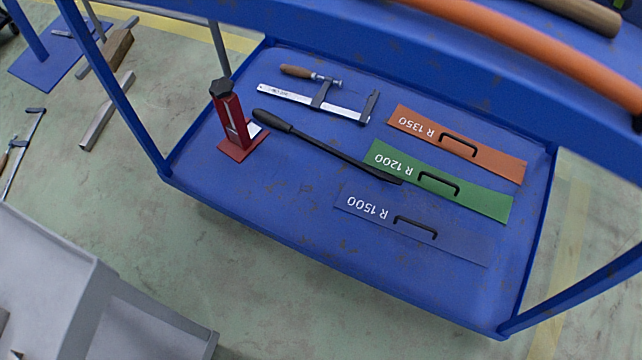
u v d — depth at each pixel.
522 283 0.877
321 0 0.373
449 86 0.322
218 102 0.950
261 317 1.007
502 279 0.887
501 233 0.942
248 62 1.218
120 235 1.121
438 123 1.102
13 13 1.240
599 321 0.950
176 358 0.816
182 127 1.304
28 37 1.379
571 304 0.535
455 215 0.970
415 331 0.980
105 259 1.084
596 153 0.289
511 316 0.842
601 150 0.283
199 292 1.040
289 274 1.062
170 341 0.835
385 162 1.040
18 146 1.293
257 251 1.094
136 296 0.502
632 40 0.358
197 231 1.125
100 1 1.236
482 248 0.922
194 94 1.373
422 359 0.944
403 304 1.015
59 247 0.445
